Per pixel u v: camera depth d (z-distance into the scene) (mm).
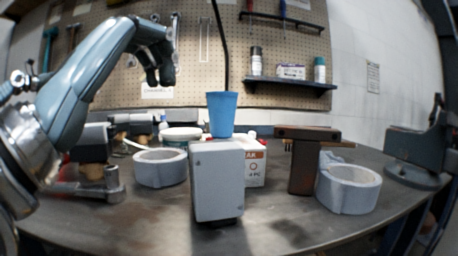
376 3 831
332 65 898
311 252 161
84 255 134
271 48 830
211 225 201
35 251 208
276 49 833
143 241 170
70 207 205
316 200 259
